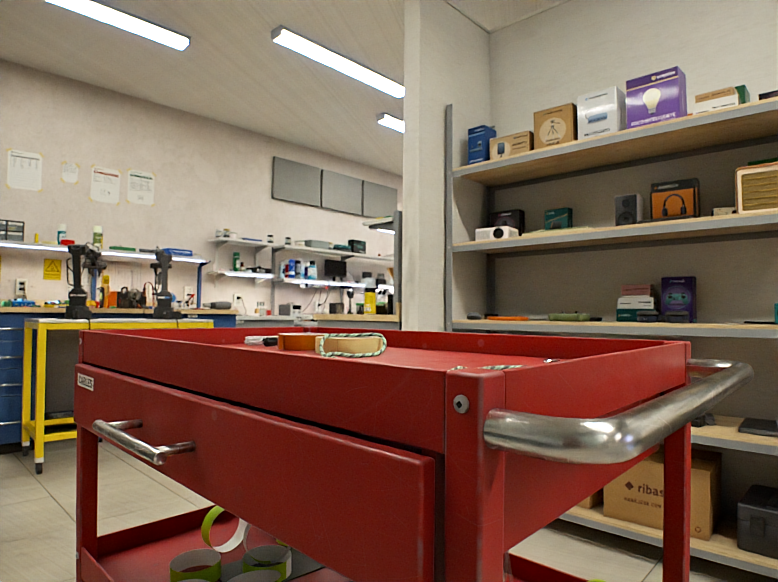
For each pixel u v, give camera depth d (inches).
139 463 112.93
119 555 30.29
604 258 90.39
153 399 20.46
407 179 92.21
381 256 232.73
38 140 144.03
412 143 91.70
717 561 62.46
